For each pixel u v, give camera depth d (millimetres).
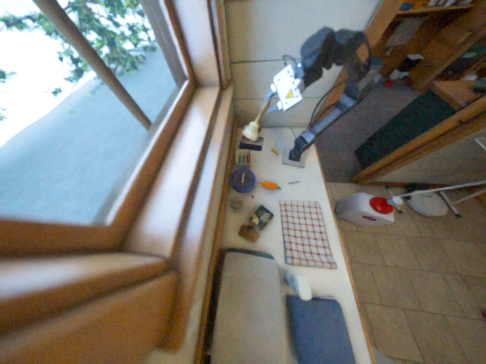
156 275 195
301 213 645
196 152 337
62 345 82
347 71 418
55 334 78
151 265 183
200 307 409
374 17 479
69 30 997
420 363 932
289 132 938
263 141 915
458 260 1194
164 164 325
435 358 937
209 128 402
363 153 1740
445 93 1020
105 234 208
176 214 258
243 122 974
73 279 100
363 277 1189
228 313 399
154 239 238
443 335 986
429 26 2131
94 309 101
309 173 759
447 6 1855
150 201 277
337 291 497
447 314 1037
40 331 76
